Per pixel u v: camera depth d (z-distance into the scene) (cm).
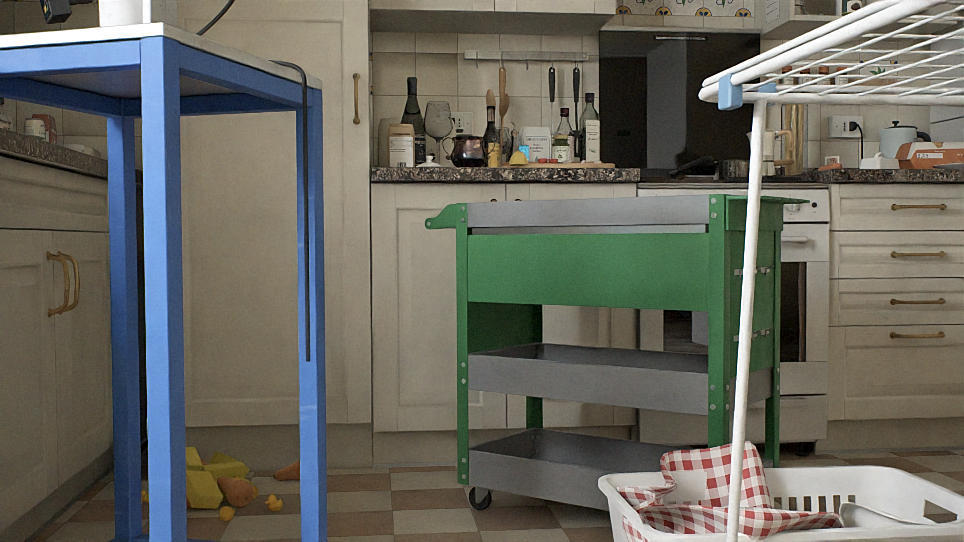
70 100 140.8
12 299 192.7
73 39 109.9
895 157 326.0
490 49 338.9
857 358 297.2
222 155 273.7
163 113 106.9
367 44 277.0
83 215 240.3
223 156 273.8
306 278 134.1
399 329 281.8
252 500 252.7
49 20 161.2
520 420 286.0
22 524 214.3
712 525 148.6
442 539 218.8
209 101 147.8
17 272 197.2
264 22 274.3
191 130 273.1
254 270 275.9
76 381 233.4
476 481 237.4
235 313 275.8
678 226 203.7
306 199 133.7
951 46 337.6
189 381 275.1
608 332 288.8
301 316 144.5
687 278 202.4
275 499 242.0
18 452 195.2
